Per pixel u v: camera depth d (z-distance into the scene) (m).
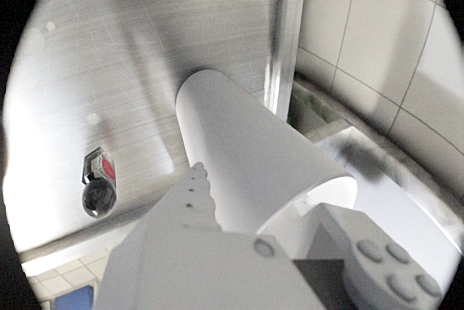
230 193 0.089
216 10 0.157
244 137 0.102
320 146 0.373
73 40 0.122
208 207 0.062
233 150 0.099
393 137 0.359
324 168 0.083
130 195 0.208
